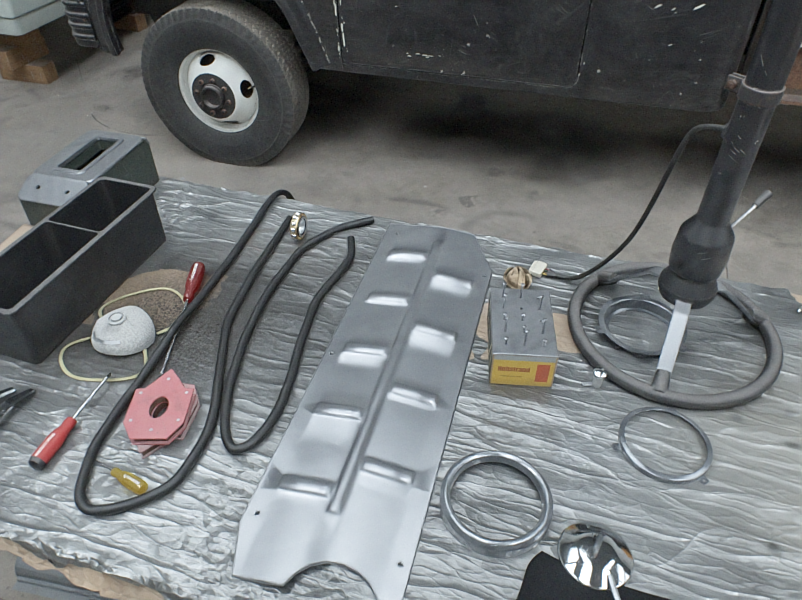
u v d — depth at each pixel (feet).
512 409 3.795
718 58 7.965
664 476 3.411
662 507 3.321
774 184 10.614
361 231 5.128
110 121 12.294
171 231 5.130
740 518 3.274
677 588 3.009
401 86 13.489
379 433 3.604
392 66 9.208
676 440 3.630
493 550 3.077
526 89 8.932
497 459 3.464
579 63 8.634
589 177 10.776
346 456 3.488
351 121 12.297
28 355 4.009
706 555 3.128
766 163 11.122
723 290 4.008
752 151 3.306
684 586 3.016
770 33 2.964
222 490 3.393
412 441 3.591
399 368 3.967
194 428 3.693
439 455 3.538
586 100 12.988
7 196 10.337
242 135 10.681
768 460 3.534
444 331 4.207
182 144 11.621
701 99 8.374
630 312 4.422
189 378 3.971
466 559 3.113
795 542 3.179
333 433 3.616
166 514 3.291
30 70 13.431
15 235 4.886
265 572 3.027
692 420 3.689
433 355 4.075
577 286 4.628
